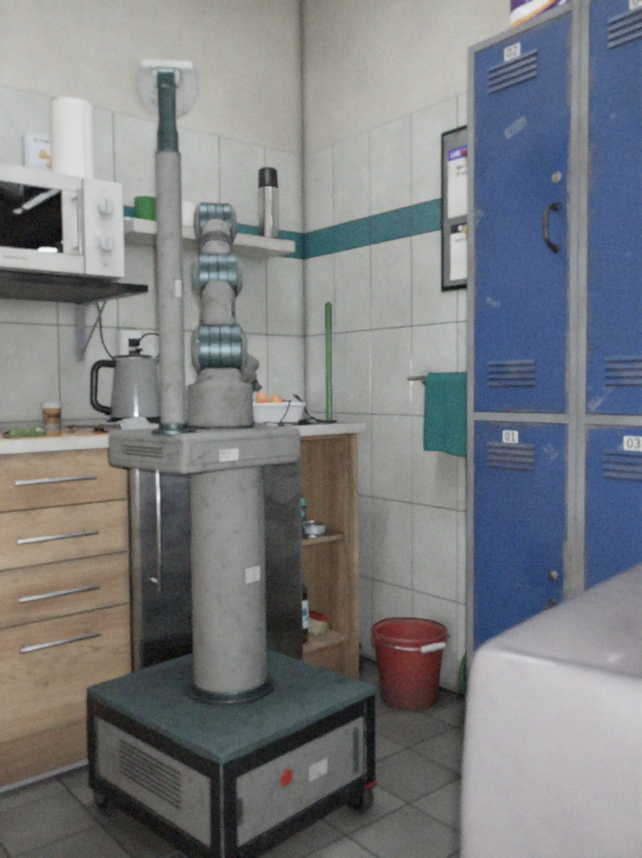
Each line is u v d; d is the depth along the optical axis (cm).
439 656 237.3
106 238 204.0
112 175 248.8
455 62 238.0
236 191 279.1
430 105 246.6
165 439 154.2
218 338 169.6
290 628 232.8
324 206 289.0
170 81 151.5
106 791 174.4
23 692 186.1
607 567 158.6
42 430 186.4
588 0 156.5
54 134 205.9
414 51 250.9
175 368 154.1
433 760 204.0
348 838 169.0
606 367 156.6
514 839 76.8
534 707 75.2
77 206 196.8
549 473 168.4
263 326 289.0
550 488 168.4
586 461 161.3
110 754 173.2
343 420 285.7
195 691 173.2
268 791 154.4
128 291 213.5
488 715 78.6
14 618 184.0
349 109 276.4
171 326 153.5
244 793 149.7
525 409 172.6
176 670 188.7
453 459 245.0
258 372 288.3
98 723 176.2
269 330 290.8
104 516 197.6
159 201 152.5
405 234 257.2
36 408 236.0
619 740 69.6
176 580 207.2
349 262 279.4
